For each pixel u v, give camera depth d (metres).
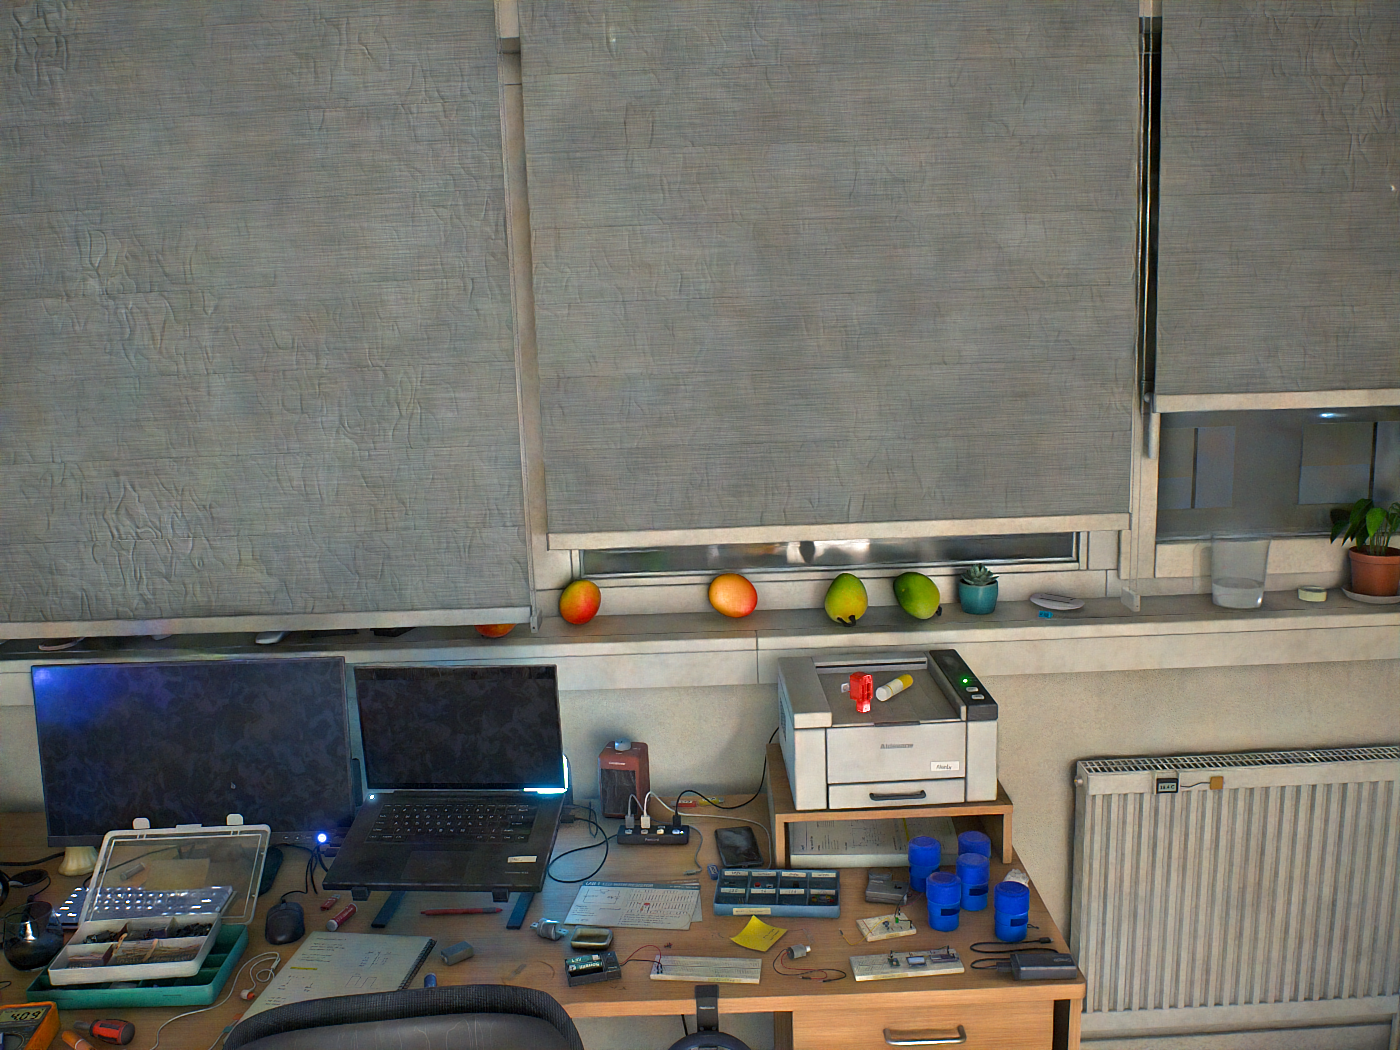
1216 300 2.303
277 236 2.286
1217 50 2.217
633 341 2.322
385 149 2.256
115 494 2.380
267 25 2.213
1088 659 2.431
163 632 2.429
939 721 2.058
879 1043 1.776
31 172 2.263
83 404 2.346
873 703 2.149
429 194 2.271
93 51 2.221
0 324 2.317
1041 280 2.299
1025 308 2.308
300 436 2.358
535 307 2.309
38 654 2.466
